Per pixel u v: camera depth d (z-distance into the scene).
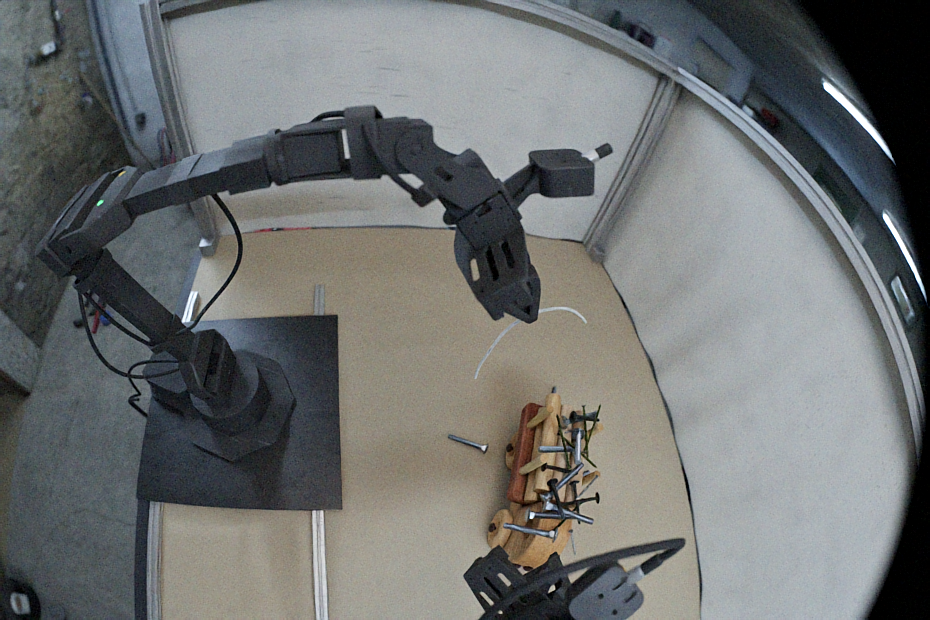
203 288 0.791
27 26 0.618
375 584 0.502
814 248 0.213
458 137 0.688
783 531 0.258
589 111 0.585
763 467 0.356
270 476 0.560
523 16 0.418
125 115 1.979
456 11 0.428
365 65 0.541
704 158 0.441
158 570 0.472
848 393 0.156
